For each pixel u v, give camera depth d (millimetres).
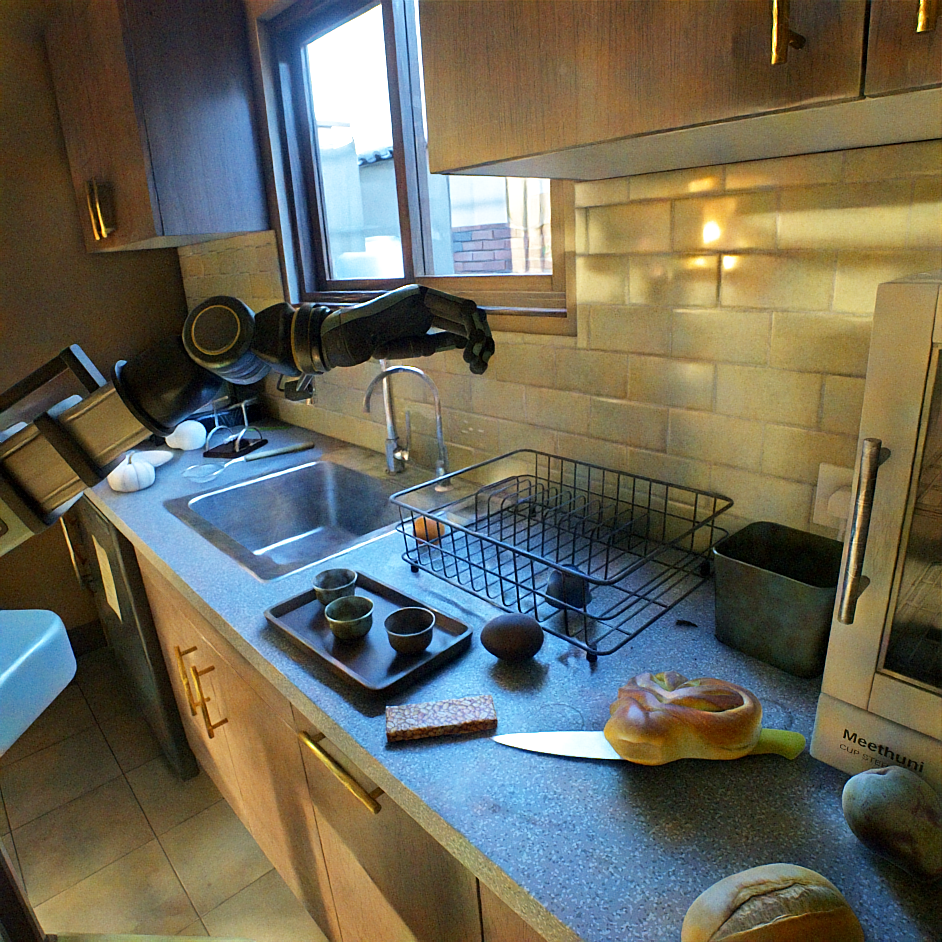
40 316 2084
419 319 593
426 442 1481
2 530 560
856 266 740
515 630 755
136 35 1445
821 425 822
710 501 974
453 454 1416
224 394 1992
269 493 1522
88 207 1989
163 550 1155
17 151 1944
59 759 1857
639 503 1076
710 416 937
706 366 921
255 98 1672
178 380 563
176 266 2355
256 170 1710
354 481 1537
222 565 1083
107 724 2003
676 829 537
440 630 849
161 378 560
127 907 1394
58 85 1924
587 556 1034
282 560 1470
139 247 2094
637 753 572
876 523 488
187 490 1462
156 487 1496
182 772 1688
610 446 1091
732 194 827
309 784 964
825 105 468
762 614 725
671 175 881
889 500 476
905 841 459
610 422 1077
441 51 720
